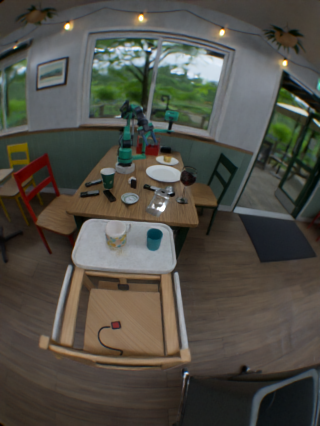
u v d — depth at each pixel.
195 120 10.155
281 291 1.306
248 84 1.161
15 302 0.790
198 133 1.607
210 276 1.405
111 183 0.904
